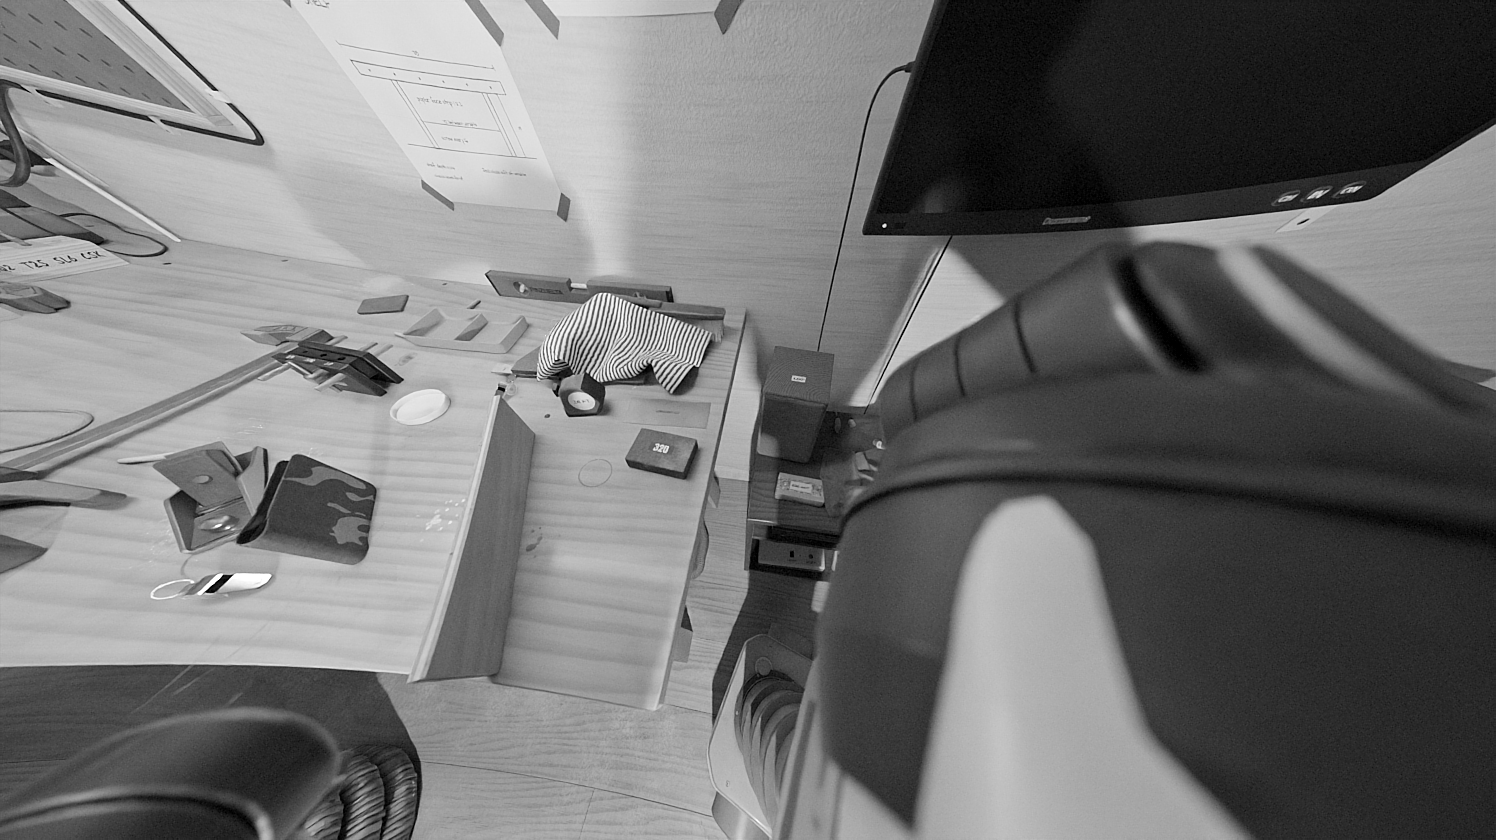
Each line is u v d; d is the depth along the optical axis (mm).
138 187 835
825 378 681
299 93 625
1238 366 87
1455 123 444
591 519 453
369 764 869
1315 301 89
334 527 416
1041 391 93
